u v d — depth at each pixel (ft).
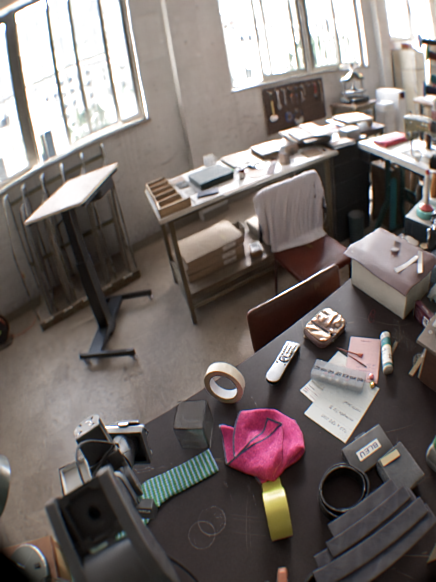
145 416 5.711
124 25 9.456
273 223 6.407
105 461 1.418
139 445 1.856
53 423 5.665
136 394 6.212
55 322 8.833
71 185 6.947
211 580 1.427
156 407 5.868
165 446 2.390
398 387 2.312
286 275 8.585
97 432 1.467
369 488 1.718
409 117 6.355
